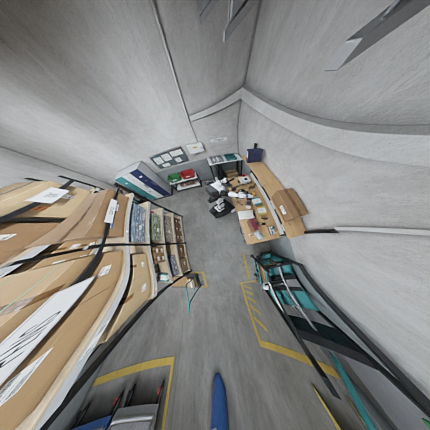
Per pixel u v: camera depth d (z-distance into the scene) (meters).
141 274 1.061
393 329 0.714
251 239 1.701
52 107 1.306
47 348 0.644
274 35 0.890
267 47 0.938
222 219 2.879
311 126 0.588
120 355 2.025
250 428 1.561
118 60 1.074
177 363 1.799
